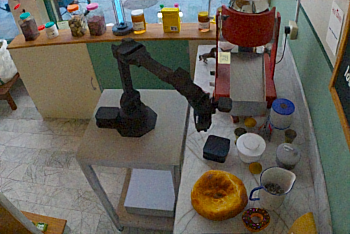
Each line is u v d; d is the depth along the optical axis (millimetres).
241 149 1136
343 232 753
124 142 1314
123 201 1873
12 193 2147
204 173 1141
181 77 960
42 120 2730
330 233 833
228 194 1078
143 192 1794
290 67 1546
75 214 1989
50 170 2289
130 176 2009
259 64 1310
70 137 2532
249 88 1300
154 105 1468
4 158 2422
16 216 1322
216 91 1386
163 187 1807
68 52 2103
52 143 2501
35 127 2670
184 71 968
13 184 2211
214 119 1390
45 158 2385
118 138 1335
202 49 1827
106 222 1931
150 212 1749
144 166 1249
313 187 1073
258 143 1135
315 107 1150
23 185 2199
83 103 2489
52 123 2685
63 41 2031
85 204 2043
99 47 2037
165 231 1852
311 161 1127
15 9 2552
